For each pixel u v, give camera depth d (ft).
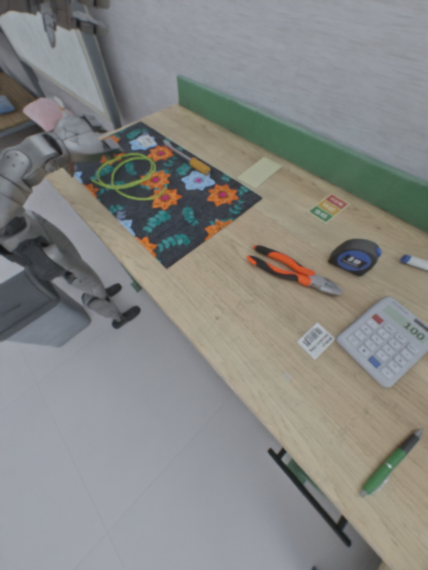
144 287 1.344
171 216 1.614
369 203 1.642
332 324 1.195
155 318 4.124
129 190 1.770
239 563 2.591
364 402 1.011
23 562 2.641
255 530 2.721
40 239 2.096
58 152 1.267
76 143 1.334
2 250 4.118
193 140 2.127
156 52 2.519
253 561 2.595
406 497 0.851
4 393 3.560
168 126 2.269
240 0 1.618
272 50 1.664
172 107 2.470
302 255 1.426
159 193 1.742
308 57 1.531
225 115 2.109
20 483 3.002
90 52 2.868
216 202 1.674
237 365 1.105
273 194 1.719
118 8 2.533
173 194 1.732
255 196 1.695
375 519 0.824
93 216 1.653
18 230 1.936
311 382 1.058
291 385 1.054
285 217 1.595
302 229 1.534
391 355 1.063
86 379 3.631
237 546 2.658
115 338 3.957
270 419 0.988
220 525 2.750
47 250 2.049
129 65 3.018
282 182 1.787
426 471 0.887
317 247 1.454
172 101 2.827
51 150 1.225
